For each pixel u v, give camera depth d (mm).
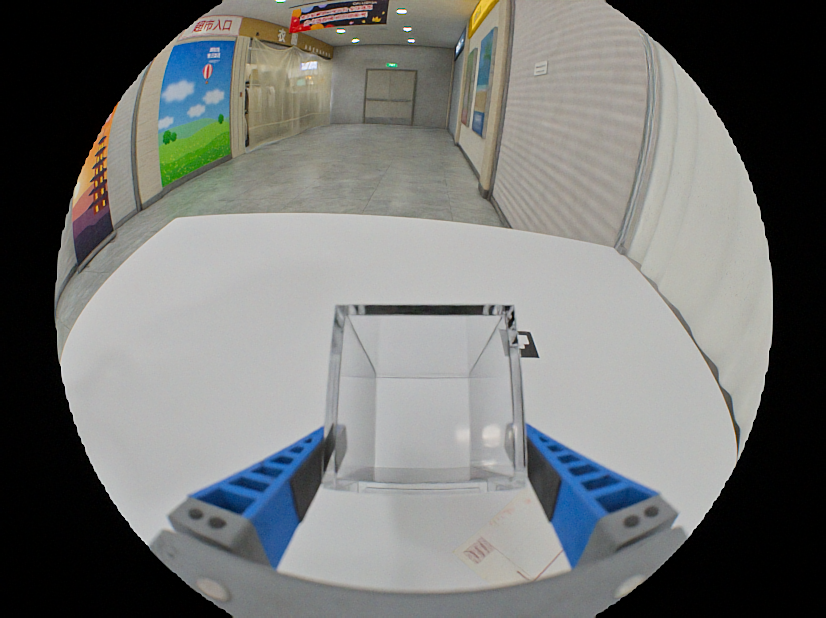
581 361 359
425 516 209
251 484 72
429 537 194
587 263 588
